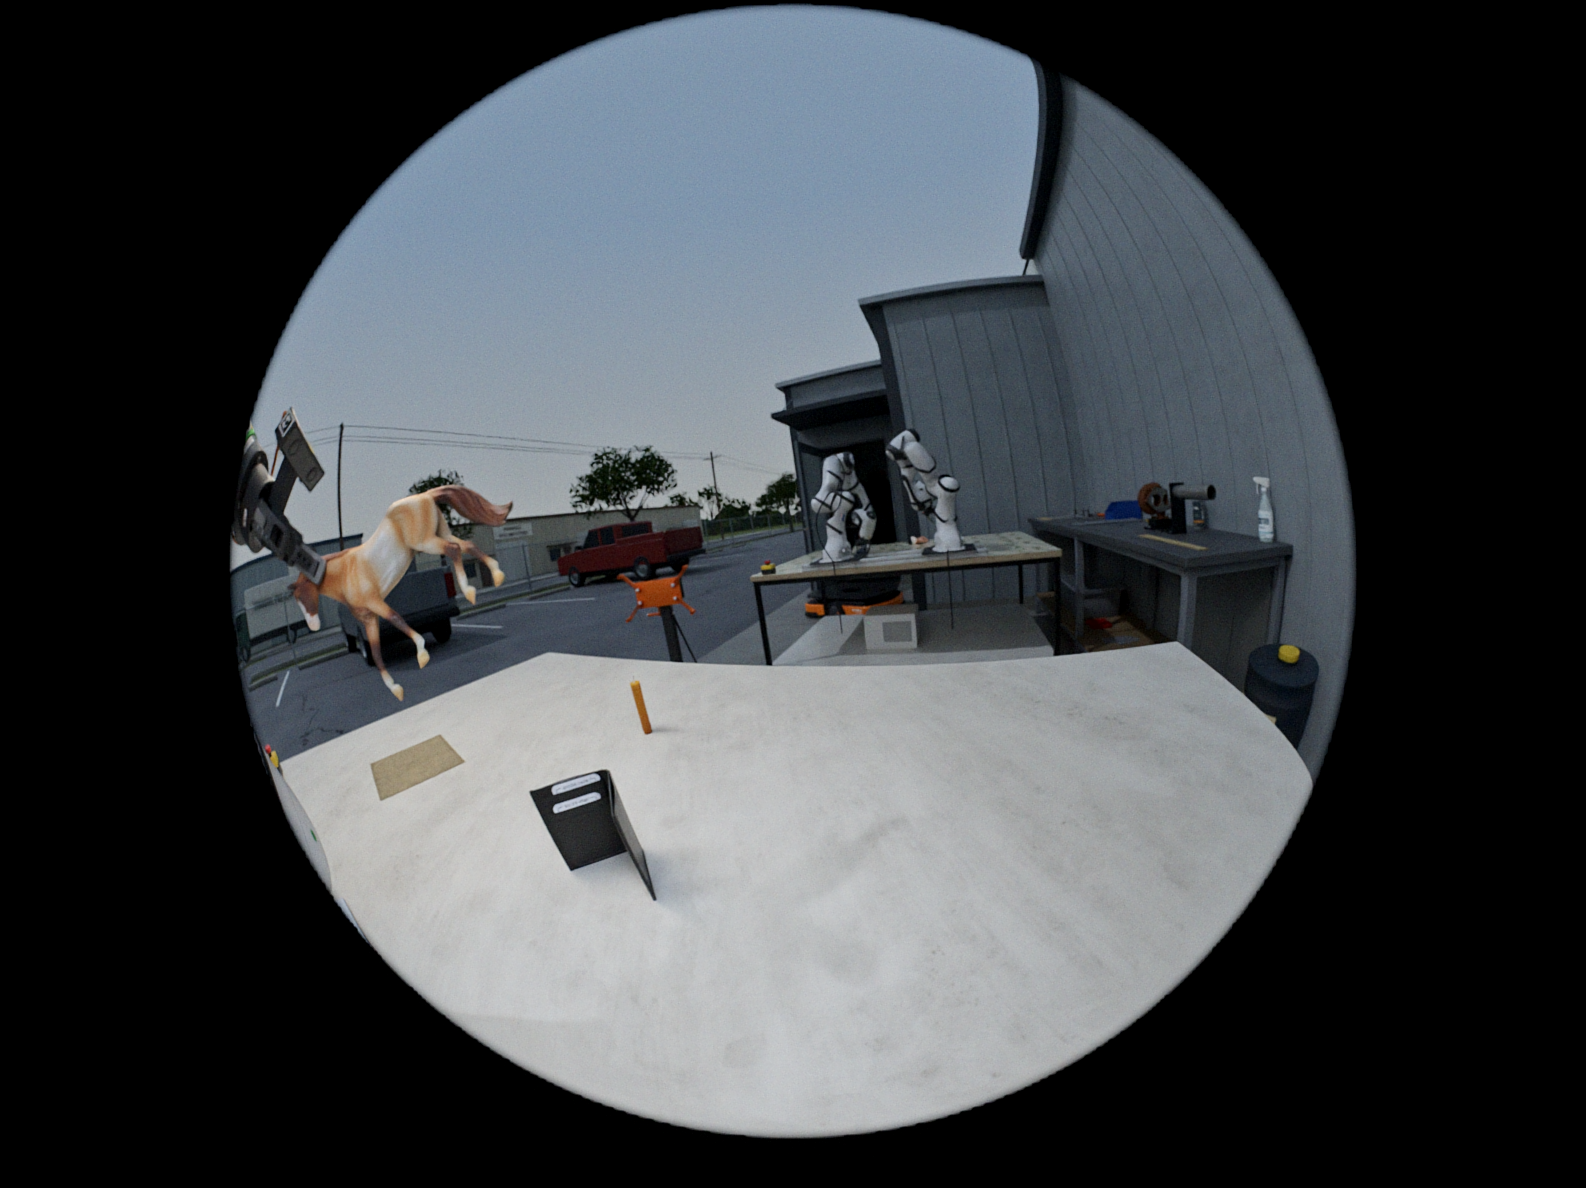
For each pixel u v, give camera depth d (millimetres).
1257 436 750
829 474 2333
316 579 157
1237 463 947
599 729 685
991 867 281
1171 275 944
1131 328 1591
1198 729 329
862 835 369
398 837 283
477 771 508
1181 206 501
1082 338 2396
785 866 338
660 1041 131
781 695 773
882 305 3481
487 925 208
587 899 282
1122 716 439
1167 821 230
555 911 257
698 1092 80
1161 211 691
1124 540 1339
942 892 269
